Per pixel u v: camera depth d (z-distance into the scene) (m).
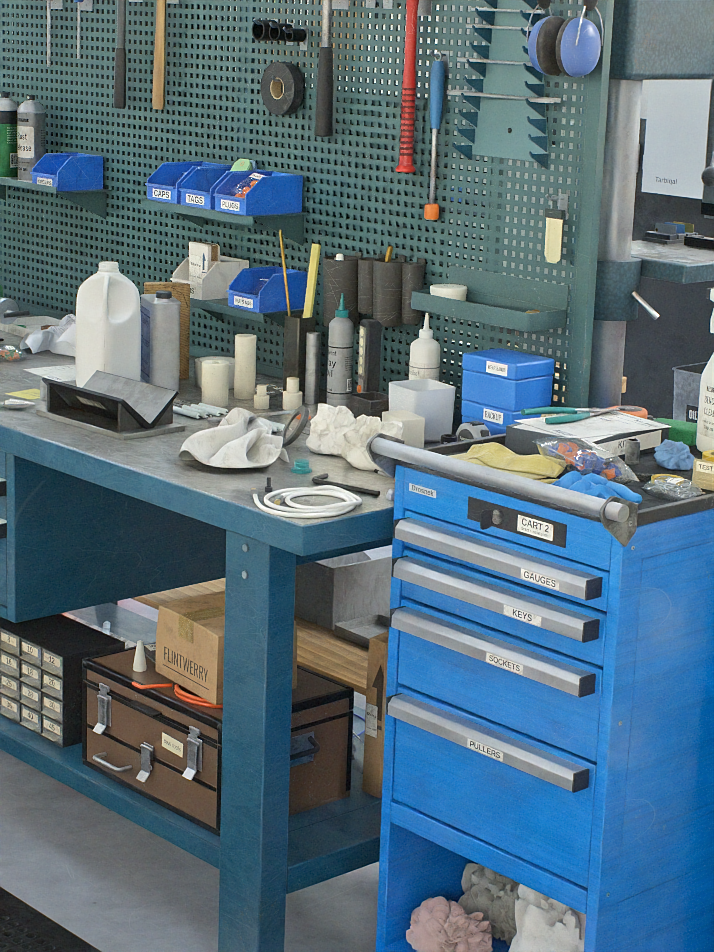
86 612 4.614
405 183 3.788
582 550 2.845
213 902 3.769
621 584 2.802
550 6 3.457
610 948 2.962
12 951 3.539
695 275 3.565
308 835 3.446
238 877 3.322
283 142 4.035
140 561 3.919
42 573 3.764
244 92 4.105
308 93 3.958
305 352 3.953
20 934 3.596
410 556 3.121
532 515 2.906
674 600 2.892
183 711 3.450
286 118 4.018
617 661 2.832
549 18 3.365
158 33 4.230
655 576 2.850
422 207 3.793
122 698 3.587
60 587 3.799
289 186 3.972
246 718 3.245
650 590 2.849
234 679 3.255
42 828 4.069
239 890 3.325
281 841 3.293
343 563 4.842
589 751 2.891
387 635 3.581
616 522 2.755
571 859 2.948
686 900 3.071
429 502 3.069
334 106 3.906
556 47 3.330
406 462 3.098
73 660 3.771
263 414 3.670
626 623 2.828
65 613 4.598
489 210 3.633
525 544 2.928
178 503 3.253
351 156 3.889
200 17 4.179
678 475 3.085
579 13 7.135
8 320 4.362
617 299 3.579
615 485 2.904
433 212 3.706
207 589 4.863
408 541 3.072
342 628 4.529
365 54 3.820
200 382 4.025
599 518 2.812
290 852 3.376
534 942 3.089
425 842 3.315
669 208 6.950
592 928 2.933
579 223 3.476
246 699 3.238
